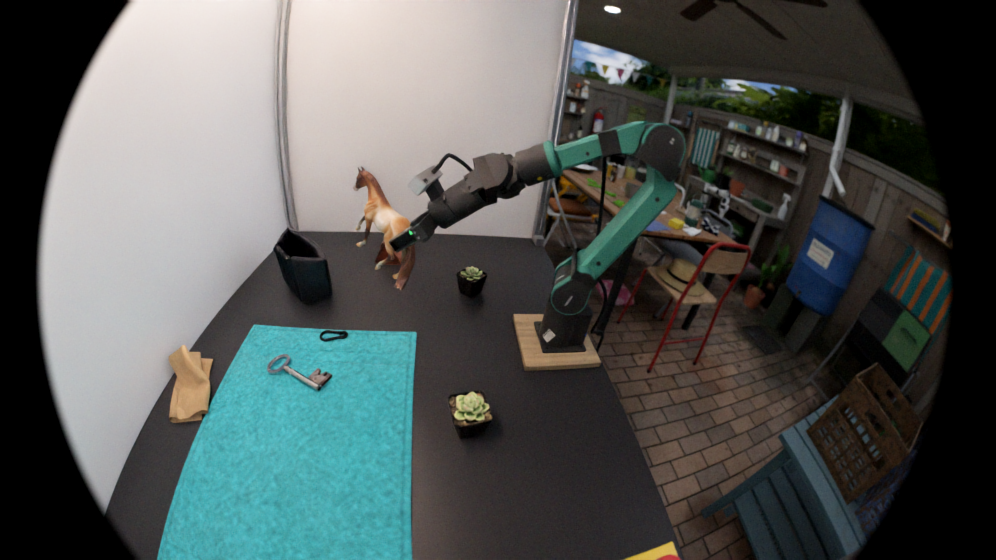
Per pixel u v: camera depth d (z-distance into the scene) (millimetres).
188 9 221
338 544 241
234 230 594
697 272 1261
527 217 1004
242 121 544
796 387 1425
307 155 800
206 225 481
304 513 262
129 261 263
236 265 613
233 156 542
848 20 465
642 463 383
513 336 617
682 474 1026
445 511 312
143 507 146
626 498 335
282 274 639
